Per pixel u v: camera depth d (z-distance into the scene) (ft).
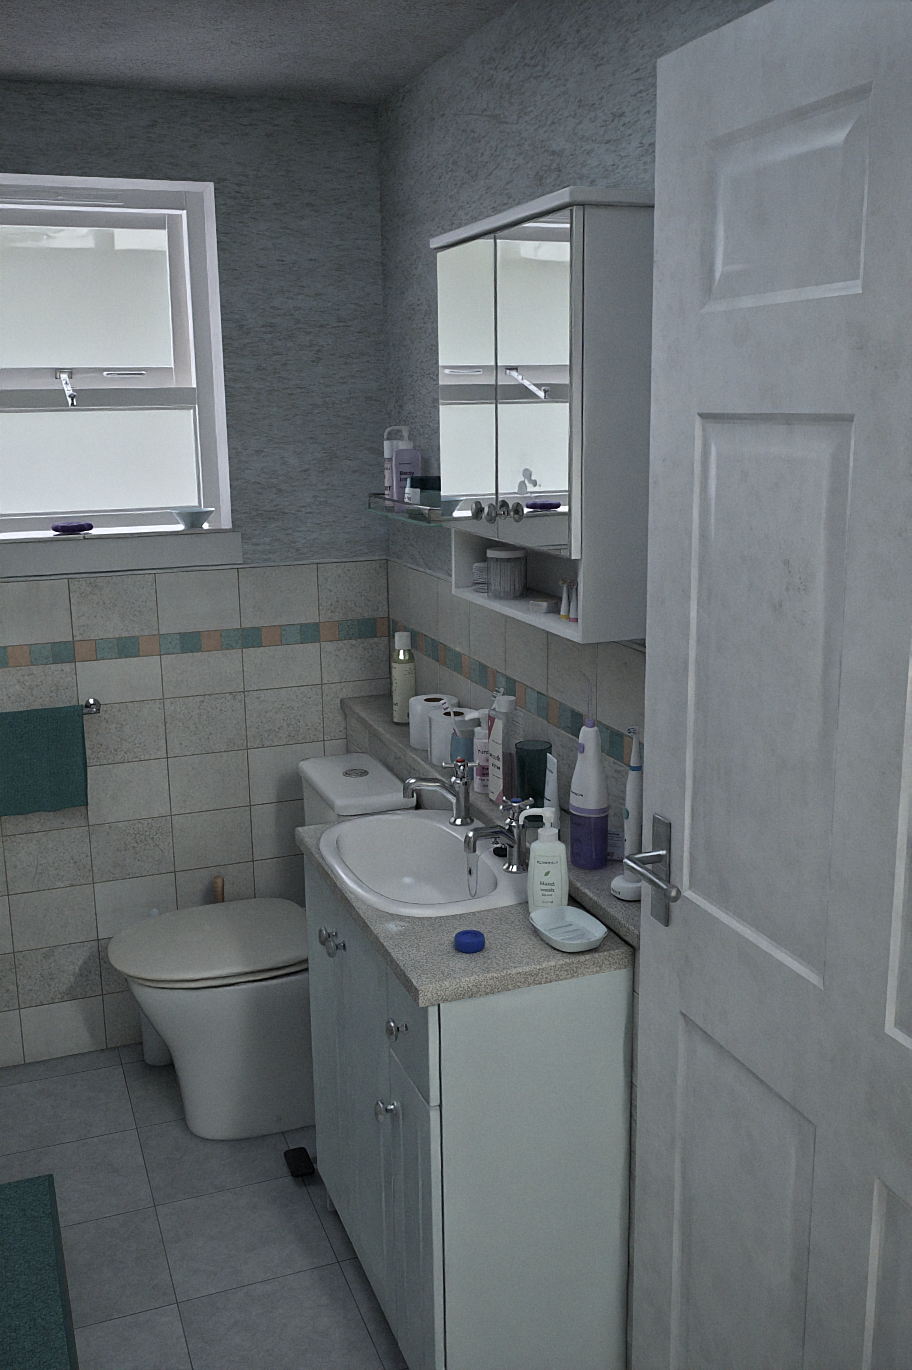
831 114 4.102
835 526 4.268
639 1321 6.234
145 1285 7.716
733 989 5.122
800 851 4.606
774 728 4.690
